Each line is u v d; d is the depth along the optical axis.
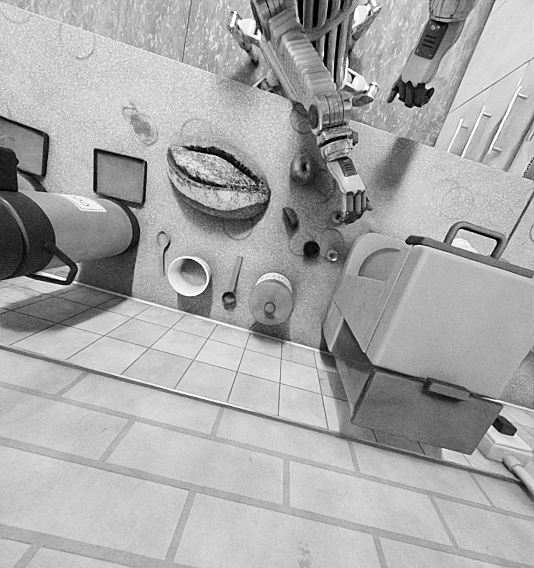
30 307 0.546
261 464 0.371
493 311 0.334
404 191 0.621
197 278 0.676
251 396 0.486
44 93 0.583
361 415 0.373
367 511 0.351
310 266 0.680
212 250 0.674
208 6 1.250
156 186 0.633
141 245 0.676
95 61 0.563
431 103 1.339
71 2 1.259
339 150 0.478
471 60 1.155
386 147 0.596
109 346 0.502
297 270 0.684
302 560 0.279
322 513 0.331
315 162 0.561
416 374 0.363
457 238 0.647
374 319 0.397
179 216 0.652
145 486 0.302
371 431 0.491
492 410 0.364
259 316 0.580
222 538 0.277
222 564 0.257
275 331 0.736
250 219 0.650
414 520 0.358
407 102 0.452
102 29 1.287
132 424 0.371
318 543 0.298
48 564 0.224
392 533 0.333
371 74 1.310
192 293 0.636
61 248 0.441
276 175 0.619
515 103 0.816
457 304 0.332
